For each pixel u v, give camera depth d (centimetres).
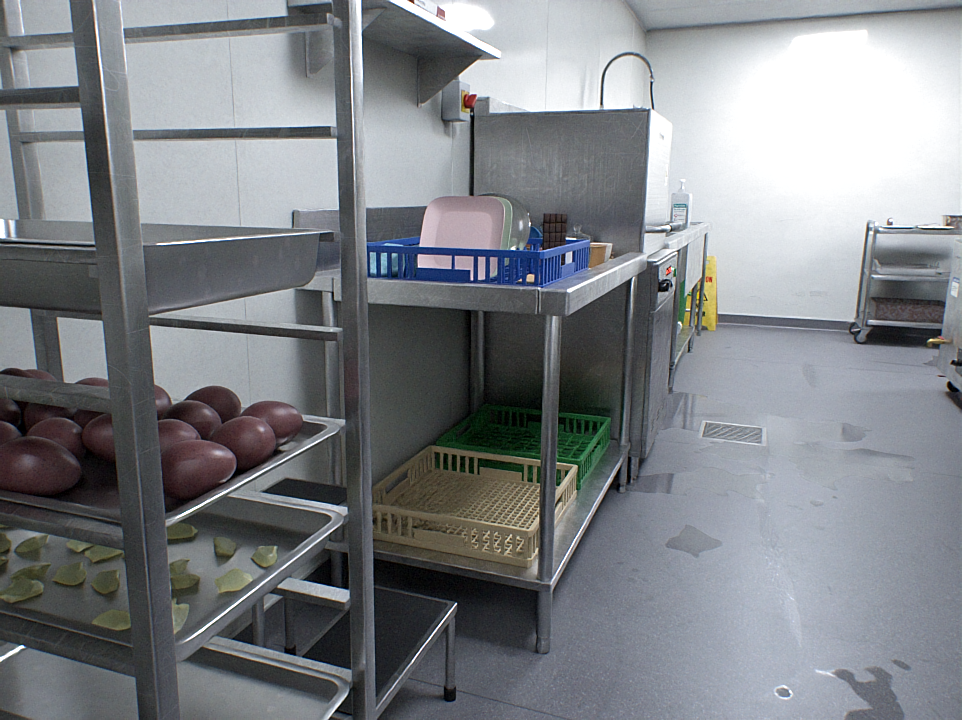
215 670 106.5
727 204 644.5
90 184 56.3
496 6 303.0
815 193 619.3
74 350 128.7
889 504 278.2
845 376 475.1
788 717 164.3
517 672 178.1
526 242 202.4
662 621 200.1
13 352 118.3
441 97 260.5
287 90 178.3
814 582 221.4
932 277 552.0
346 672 103.7
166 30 91.4
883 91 589.3
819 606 208.6
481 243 188.6
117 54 55.0
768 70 614.3
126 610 81.0
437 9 210.3
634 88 610.9
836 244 621.1
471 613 202.8
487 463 246.4
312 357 197.7
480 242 188.8
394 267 190.1
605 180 270.8
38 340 111.0
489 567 187.5
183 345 152.8
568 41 409.7
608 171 269.8
